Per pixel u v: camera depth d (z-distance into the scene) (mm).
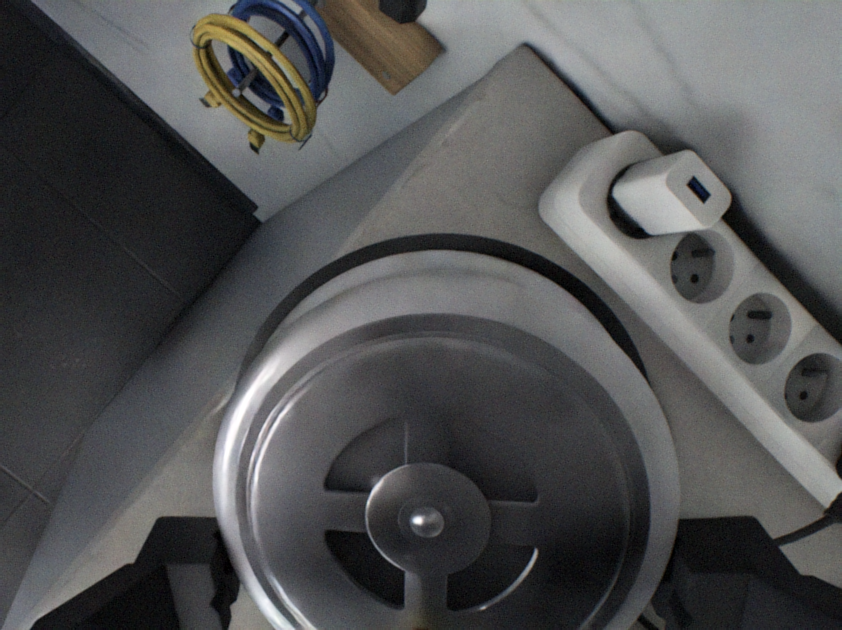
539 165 406
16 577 1327
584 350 106
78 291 1271
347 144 716
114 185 1254
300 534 118
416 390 109
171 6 739
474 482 112
